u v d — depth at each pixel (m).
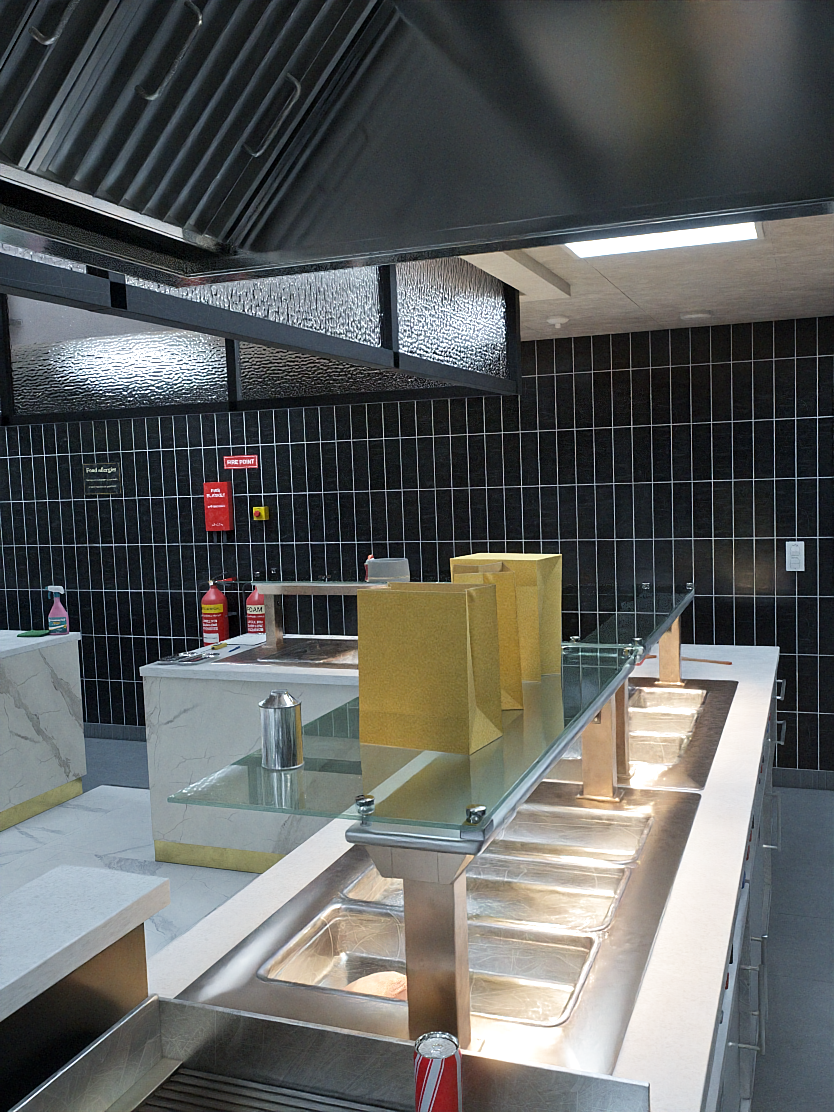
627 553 5.567
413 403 5.923
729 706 3.429
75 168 1.110
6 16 0.935
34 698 5.373
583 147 1.253
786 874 4.265
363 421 6.044
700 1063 1.413
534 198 1.280
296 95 1.264
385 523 6.055
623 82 1.229
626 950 1.740
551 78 1.259
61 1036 1.337
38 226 1.131
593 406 5.559
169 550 6.608
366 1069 1.352
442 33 1.302
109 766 6.258
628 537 5.557
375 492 6.059
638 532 5.536
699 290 4.188
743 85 1.183
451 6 1.295
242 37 1.172
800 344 5.161
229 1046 1.426
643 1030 1.500
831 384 5.128
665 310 4.709
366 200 1.359
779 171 1.178
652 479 5.484
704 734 3.091
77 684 5.687
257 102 1.269
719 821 2.355
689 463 5.408
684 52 1.202
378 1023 1.539
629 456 5.515
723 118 1.194
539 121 1.269
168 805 4.617
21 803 5.287
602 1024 1.513
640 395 5.464
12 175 1.044
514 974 1.843
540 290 3.778
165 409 4.401
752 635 5.376
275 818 4.424
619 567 5.590
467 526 5.877
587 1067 1.407
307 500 6.224
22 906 1.419
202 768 4.533
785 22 1.161
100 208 1.176
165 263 1.353
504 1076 1.282
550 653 2.270
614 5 1.225
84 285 1.563
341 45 1.310
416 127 1.325
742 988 2.539
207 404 4.325
